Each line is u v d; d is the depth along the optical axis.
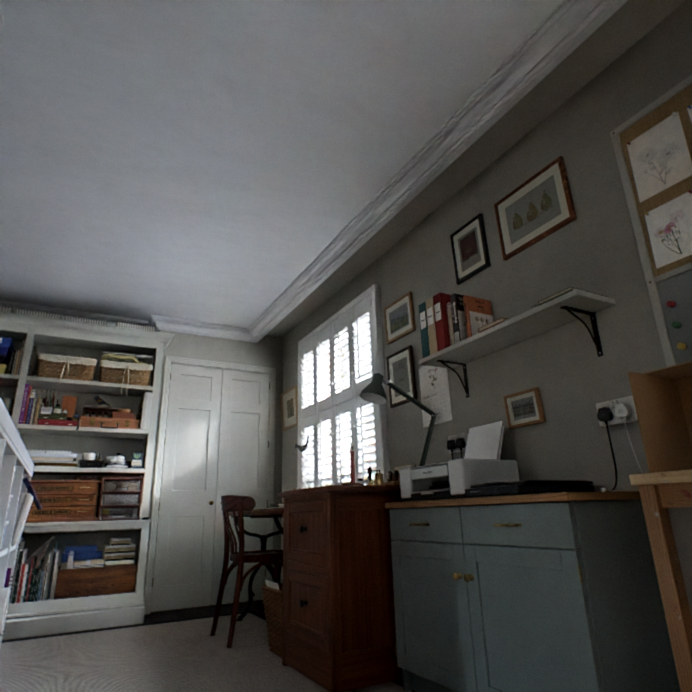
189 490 4.186
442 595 1.836
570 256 2.085
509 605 1.562
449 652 1.767
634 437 1.750
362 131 2.351
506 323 2.059
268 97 2.144
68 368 3.796
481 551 1.682
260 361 4.838
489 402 2.391
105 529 3.522
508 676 1.531
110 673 2.318
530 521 1.521
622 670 1.325
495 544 1.632
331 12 1.789
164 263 3.509
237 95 2.129
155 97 2.127
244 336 4.796
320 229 3.148
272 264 3.568
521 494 1.607
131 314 4.361
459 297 2.423
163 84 2.064
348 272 3.721
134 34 1.848
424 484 2.168
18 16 1.770
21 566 3.242
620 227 1.900
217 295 4.039
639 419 1.448
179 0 1.732
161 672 2.310
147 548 3.913
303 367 4.270
